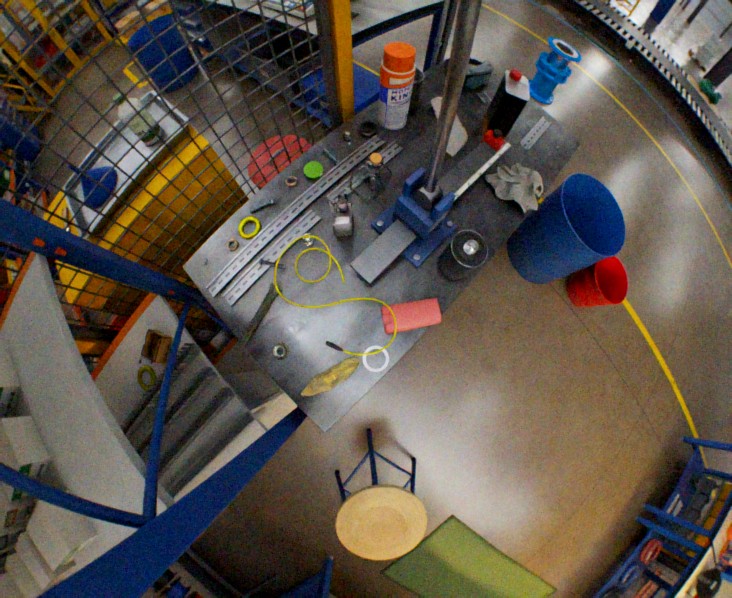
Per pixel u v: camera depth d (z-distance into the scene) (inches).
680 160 66.36
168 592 28.26
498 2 79.46
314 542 49.79
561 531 48.21
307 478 52.38
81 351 23.50
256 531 50.11
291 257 26.77
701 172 66.18
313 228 27.20
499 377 55.17
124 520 5.90
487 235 26.96
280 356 24.65
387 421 54.19
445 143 15.19
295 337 25.59
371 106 29.68
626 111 69.00
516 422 53.54
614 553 44.92
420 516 31.48
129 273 19.35
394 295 26.10
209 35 47.36
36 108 64.03
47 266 11.21
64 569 6.45
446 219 26.65
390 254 24.66
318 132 64.77
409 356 56.16
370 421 54.23
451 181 25.79
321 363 25.21
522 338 56.35
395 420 54.20
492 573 46.96
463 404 54.46
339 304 26.02
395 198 27.62
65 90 78.54
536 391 54.48
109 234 23.48
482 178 28.01
